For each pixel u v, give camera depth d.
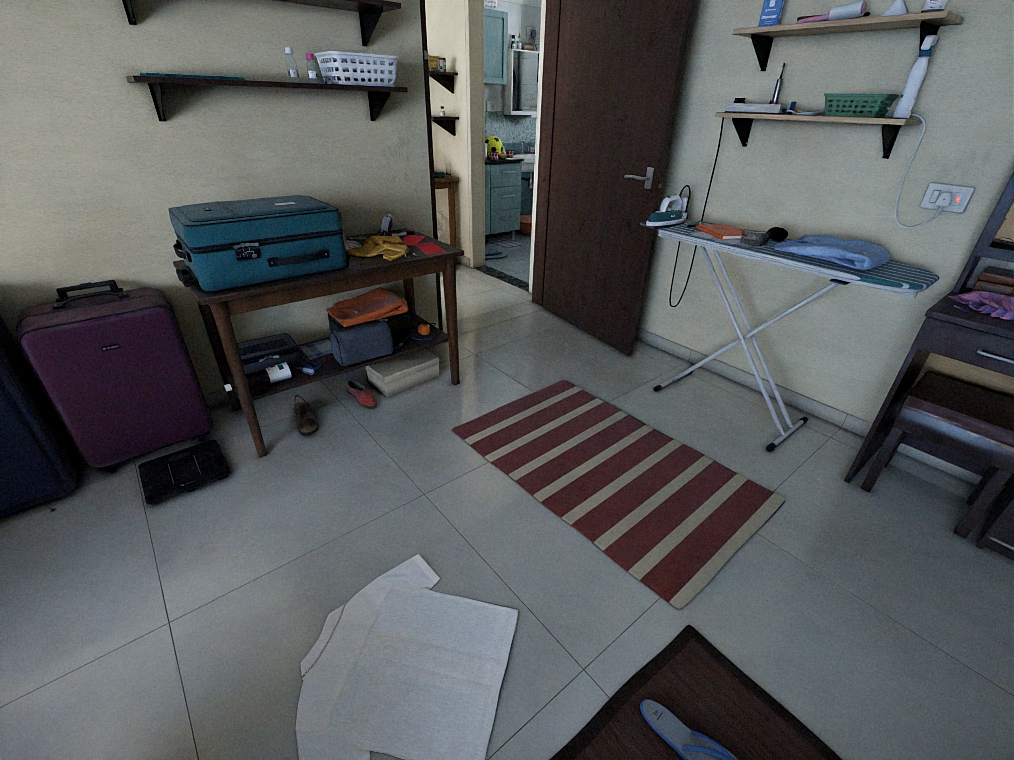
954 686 1.267
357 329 2.156
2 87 1.500
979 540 1.671
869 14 1.738
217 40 1.777
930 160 1.770
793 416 2.363
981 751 1.139
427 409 2.335
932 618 1.436
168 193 1.867
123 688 1.212
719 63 2.223
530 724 1.165
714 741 1.093
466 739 1.129
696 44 2.275
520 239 5.269
